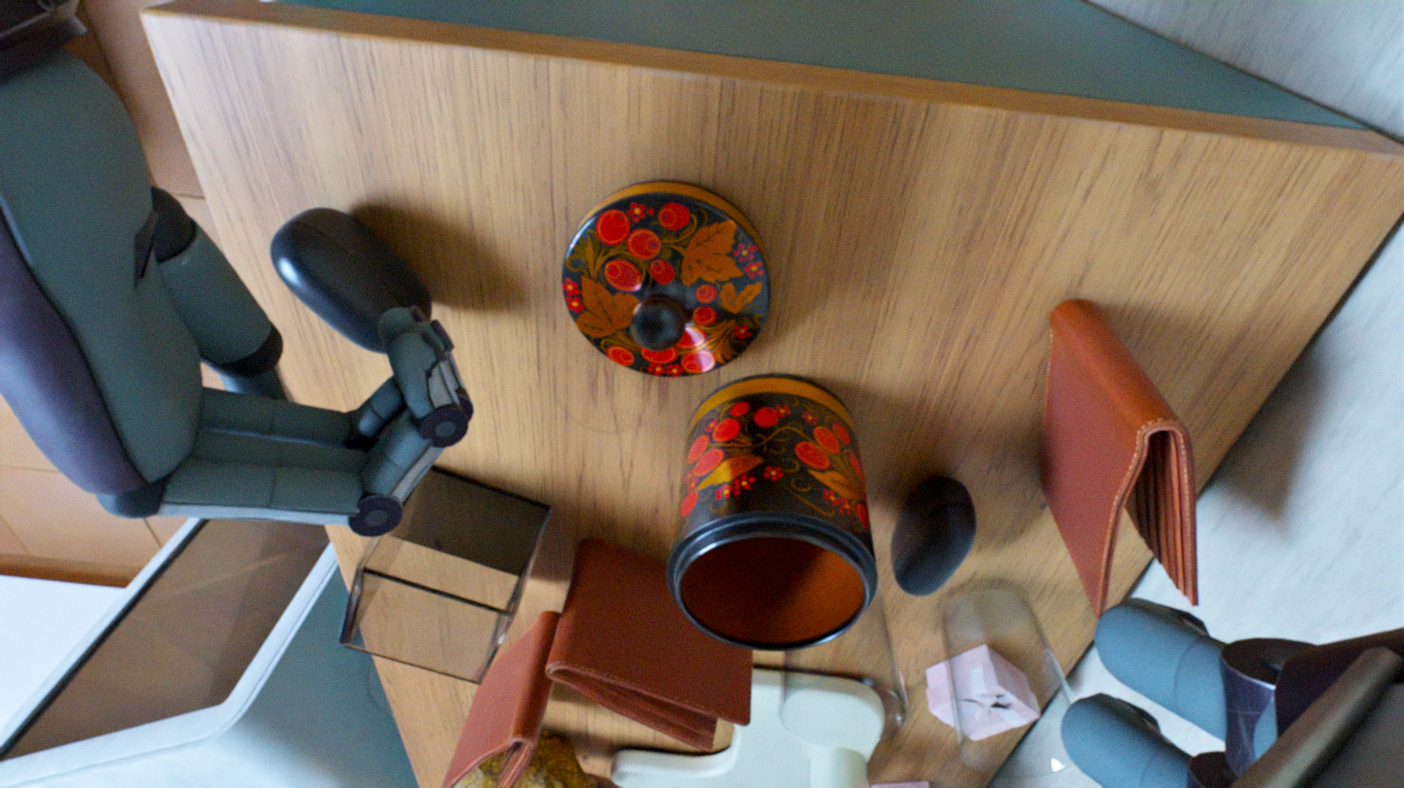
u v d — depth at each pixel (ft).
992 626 1.524
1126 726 0.368
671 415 1.216
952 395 1.156
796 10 1.344
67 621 5.831
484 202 0.998
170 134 3.998
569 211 0.999
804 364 1.136
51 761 2.609
